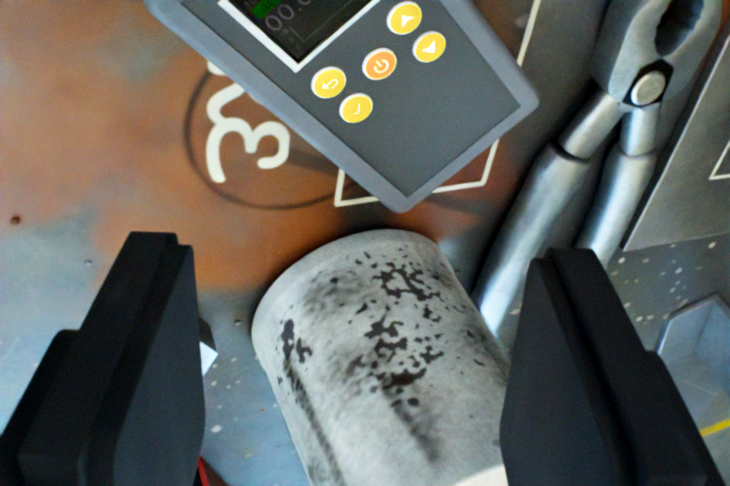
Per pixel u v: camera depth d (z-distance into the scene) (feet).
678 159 1.153
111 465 0.196
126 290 0.257
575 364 0.237
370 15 0.712
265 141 0.886
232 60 0.694
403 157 0.853
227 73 0.704
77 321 0.980
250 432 1.301
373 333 0.913
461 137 0.863
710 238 1.397
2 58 0.703
